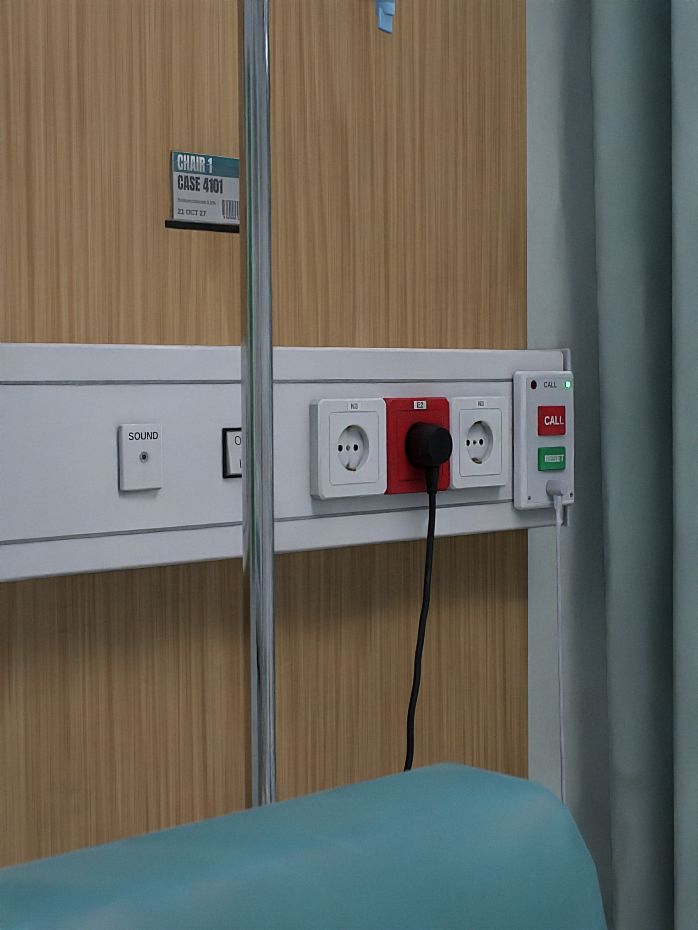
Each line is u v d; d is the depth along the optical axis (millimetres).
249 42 1050
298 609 1583
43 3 1368
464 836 549
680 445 1740
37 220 1369
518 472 1693
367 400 1535
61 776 1399
